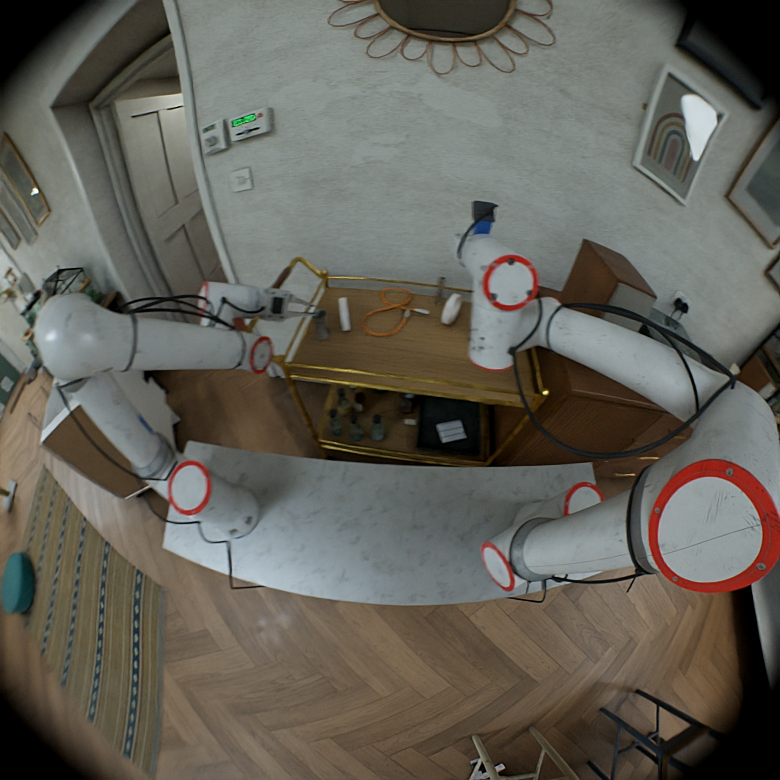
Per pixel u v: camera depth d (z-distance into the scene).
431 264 0.922
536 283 0.320
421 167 0.635
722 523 0.050
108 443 0.773
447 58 0.291
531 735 0.360
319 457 1.369
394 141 0.573
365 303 0.941
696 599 0.509
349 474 0.689
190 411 1.504
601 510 0.222
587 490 0.438
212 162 0.604
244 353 0.501
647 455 0.837
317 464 0.702
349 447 1.172
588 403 0.638
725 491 0.053
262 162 0.636
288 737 0.432
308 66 0.334
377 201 0.753
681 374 0.178
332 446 1.175
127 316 0.247
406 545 0.590
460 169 0.617
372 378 0.765
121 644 0.510
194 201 1.428
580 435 0.778
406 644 0.858
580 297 0.622
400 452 1.107
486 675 0.711
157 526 1.081
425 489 0.666
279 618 0.908
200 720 0.367
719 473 0.060
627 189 0.444
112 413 0.320
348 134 0.562
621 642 0.598
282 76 0.355
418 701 0.649
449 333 0.862
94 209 0.606
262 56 0.267
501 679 0.679
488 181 0.628
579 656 0.647
